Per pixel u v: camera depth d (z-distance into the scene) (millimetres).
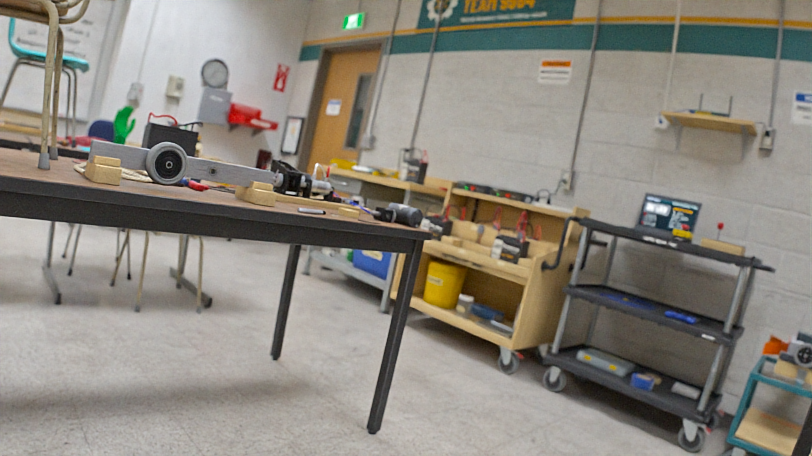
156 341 2052
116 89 4267
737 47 2348
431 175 3935
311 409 1799
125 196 968
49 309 2042
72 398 1411
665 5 2659
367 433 1708
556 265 2551
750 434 1742
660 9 2682
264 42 5172
